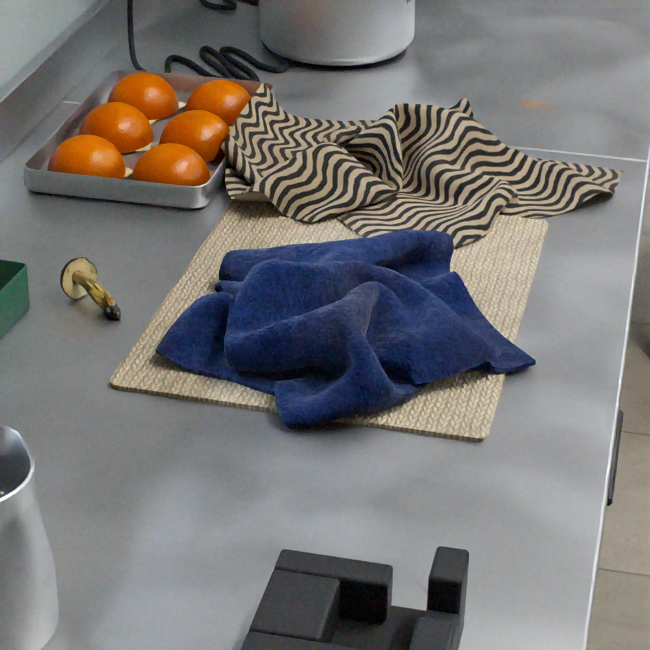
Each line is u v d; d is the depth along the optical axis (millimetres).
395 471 1142
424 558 1057
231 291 1312
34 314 1329
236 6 1988
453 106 1596
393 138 1532
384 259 1328
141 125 1612
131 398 1220
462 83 1788
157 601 1016
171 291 1358
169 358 1245
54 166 1536
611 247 1447
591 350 1290
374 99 1744
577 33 1937
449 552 965
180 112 1701
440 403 1213
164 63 1831
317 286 1258
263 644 921
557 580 1038
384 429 1188
